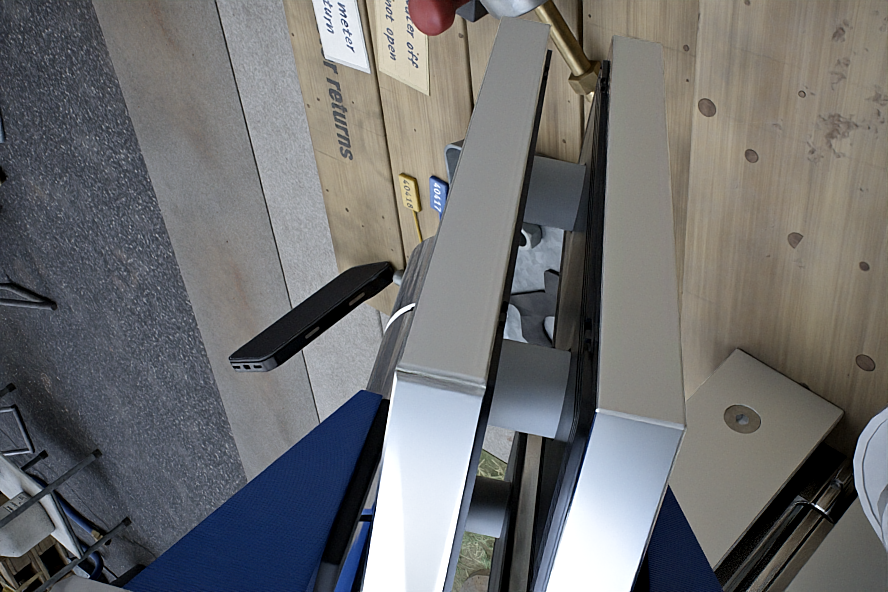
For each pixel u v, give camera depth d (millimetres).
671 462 104
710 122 348
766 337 382
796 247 352
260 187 2219
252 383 2802
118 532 4542
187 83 2197
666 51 740
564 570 112
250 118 2097
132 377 3379
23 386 4272
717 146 351
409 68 925
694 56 728
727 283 381
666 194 140
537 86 163
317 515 119
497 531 204
